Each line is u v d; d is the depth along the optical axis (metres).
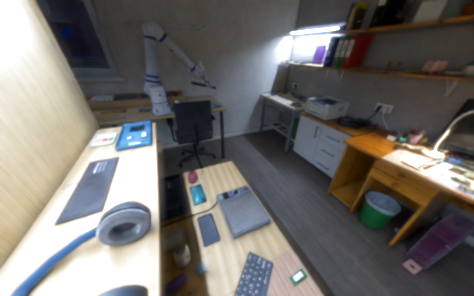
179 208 0.880
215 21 2.247
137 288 0.233
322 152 2.164
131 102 2.068
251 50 2.615
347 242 1.509
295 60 2.863
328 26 2.255
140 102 2.106
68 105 0.624
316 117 2.190
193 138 2.181
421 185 1.209
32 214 0.396
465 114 1.201
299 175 2.266
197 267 0.661
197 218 0.832
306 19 2.535
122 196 0.454
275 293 0.599
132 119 1.768
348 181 2.027
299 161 2.550
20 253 0.339
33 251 0.341
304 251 1.429
